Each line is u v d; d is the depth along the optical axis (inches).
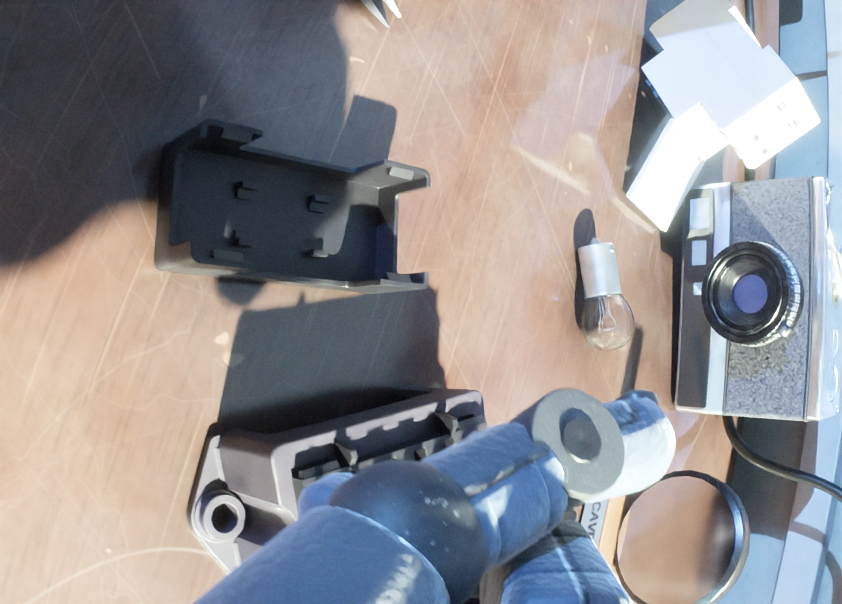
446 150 10.77
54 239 6.95
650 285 14.38
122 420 7.37
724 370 13.87
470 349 10.90
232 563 7.99
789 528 15.95
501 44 11.75
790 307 12.24
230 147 7.97
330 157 9.38
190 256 7.02
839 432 16.07
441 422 8.61
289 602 3.06
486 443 4.21
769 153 13.36
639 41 14.83
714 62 13.37
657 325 14.49
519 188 11.82
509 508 3.95
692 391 14.30
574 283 12.67
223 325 8.27
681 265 14.89
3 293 6.55
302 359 8.97
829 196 12.55
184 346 7.93
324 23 9.38
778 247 13.21
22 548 6.46
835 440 16.06
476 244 11.09
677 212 15.33
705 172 16.42
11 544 6.38
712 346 14.11
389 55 10.12
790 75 12.06
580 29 13.34
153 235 7.73
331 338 9.27
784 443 17.63
